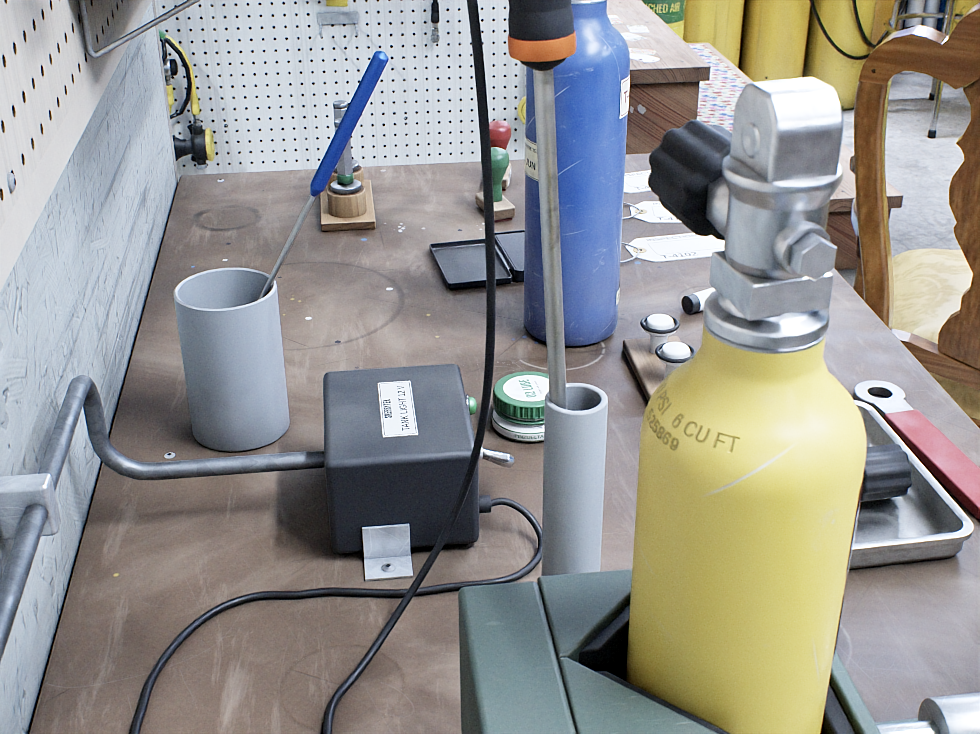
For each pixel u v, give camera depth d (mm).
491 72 2813
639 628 481
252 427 896
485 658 491
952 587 765
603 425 640
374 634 729
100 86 860
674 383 447
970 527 783
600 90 940
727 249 416
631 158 1468
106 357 949
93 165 947
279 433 917
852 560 773
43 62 697
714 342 425
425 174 1421
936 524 817
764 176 392
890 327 1857
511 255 1188
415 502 775
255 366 877
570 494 652
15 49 639
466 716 529
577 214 985
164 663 703
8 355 680
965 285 2067
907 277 2163
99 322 931
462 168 1439
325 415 806
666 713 465
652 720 462
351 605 752
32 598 697
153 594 761
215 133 2797
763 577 434
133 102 1151
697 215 442
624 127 976
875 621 737
